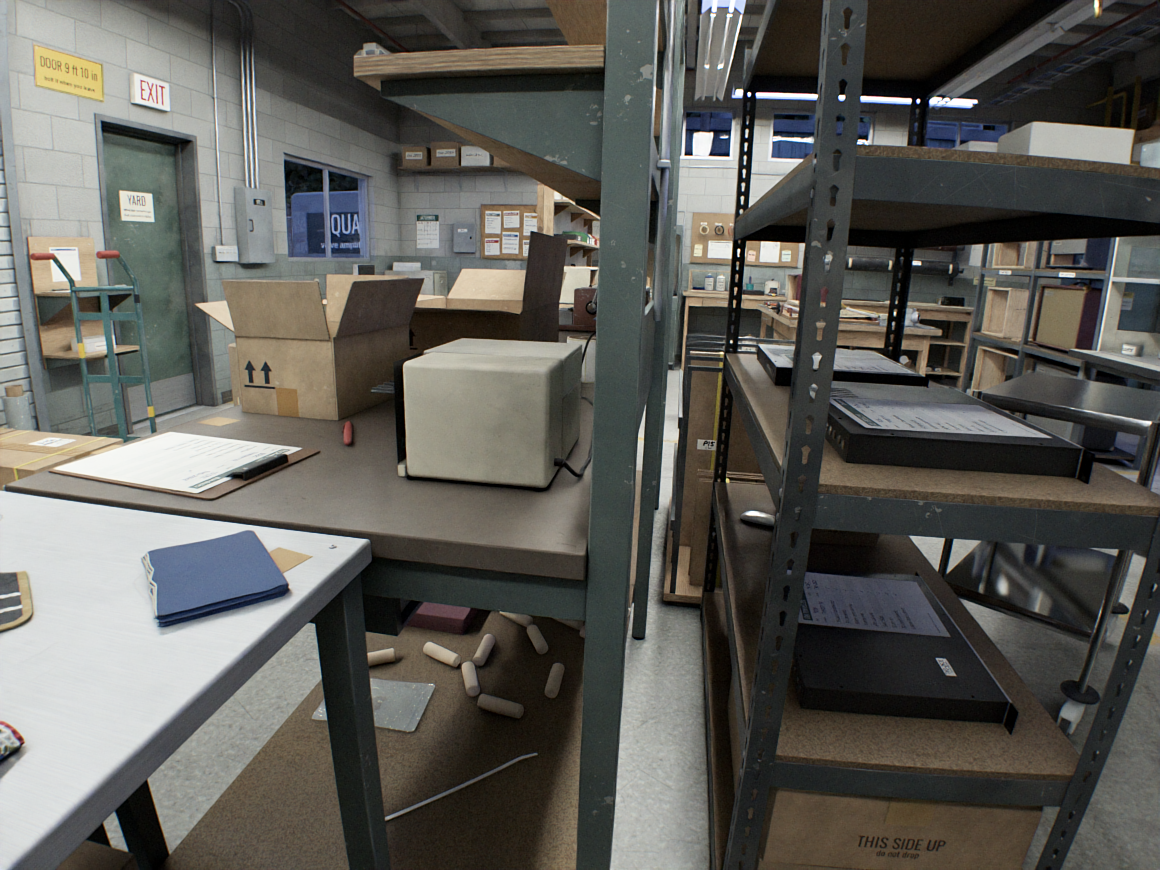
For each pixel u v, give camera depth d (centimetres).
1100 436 405.4
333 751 70.6
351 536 69.9
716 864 112.1
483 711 140.3
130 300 420.7
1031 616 162.5
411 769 122.3
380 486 83.3
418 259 814.2
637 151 55.9
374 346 126.6
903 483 78.1
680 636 205.1
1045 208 65.4
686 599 220.2
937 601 122.6
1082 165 63.6
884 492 76.3
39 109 320.2
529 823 110.8
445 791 117.3
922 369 410.8
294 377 115.9
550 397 80.1
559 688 147.3
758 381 146.7
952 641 108.6
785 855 94.1
